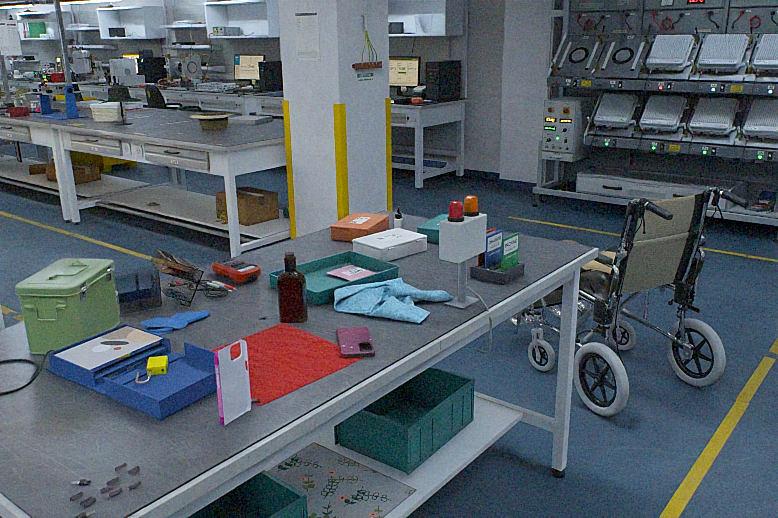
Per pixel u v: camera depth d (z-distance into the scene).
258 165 4.761
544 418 2.533
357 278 2.012
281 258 2.248
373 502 2.091
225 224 5.246
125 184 6.699
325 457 2.316
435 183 7.457
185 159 4.805
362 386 1.441
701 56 5.397
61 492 1.113
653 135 5.743
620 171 6.202
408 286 1.970
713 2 5.504
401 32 7.589
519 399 3.090
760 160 5.546
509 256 2.008
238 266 2.043
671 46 5.568
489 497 2.446
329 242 2.411
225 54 9.520
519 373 3.322
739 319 3.894
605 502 2.411
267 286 2.002
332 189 4.643
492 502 2.420
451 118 7.262
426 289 1.960
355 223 2.449
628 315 3.200
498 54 7.096
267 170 8.299
